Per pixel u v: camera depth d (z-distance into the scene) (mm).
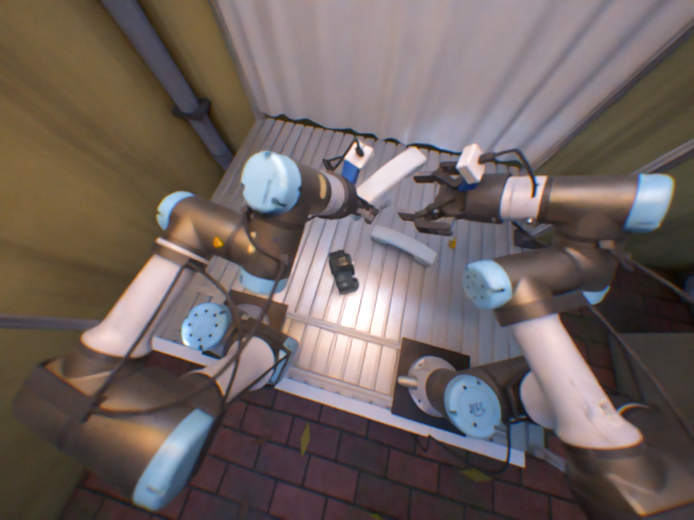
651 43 509
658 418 241
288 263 259
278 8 634
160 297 258
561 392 228
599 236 259
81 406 197
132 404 211
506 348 629
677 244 1218
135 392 220
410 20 574
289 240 261
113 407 206
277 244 256
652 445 211
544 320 249
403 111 806
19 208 694
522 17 523
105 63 814
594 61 556
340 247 742
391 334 643
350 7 596
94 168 852
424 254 684
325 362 616
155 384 235
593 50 544
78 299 897
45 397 201
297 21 654
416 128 842
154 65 878
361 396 569
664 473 189
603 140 833
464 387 393
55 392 202
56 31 686
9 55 615
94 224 892
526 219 304
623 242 261
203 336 425
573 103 661
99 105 824
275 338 439
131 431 197
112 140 887
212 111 1169
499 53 592
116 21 763
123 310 243
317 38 661
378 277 717
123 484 185
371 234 726
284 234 255
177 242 264
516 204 301
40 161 714
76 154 794
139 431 198
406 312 665
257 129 937
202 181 1384
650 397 1073
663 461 196
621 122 767
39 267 767
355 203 372
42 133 705
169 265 263
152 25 854
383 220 779
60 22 690
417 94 726
